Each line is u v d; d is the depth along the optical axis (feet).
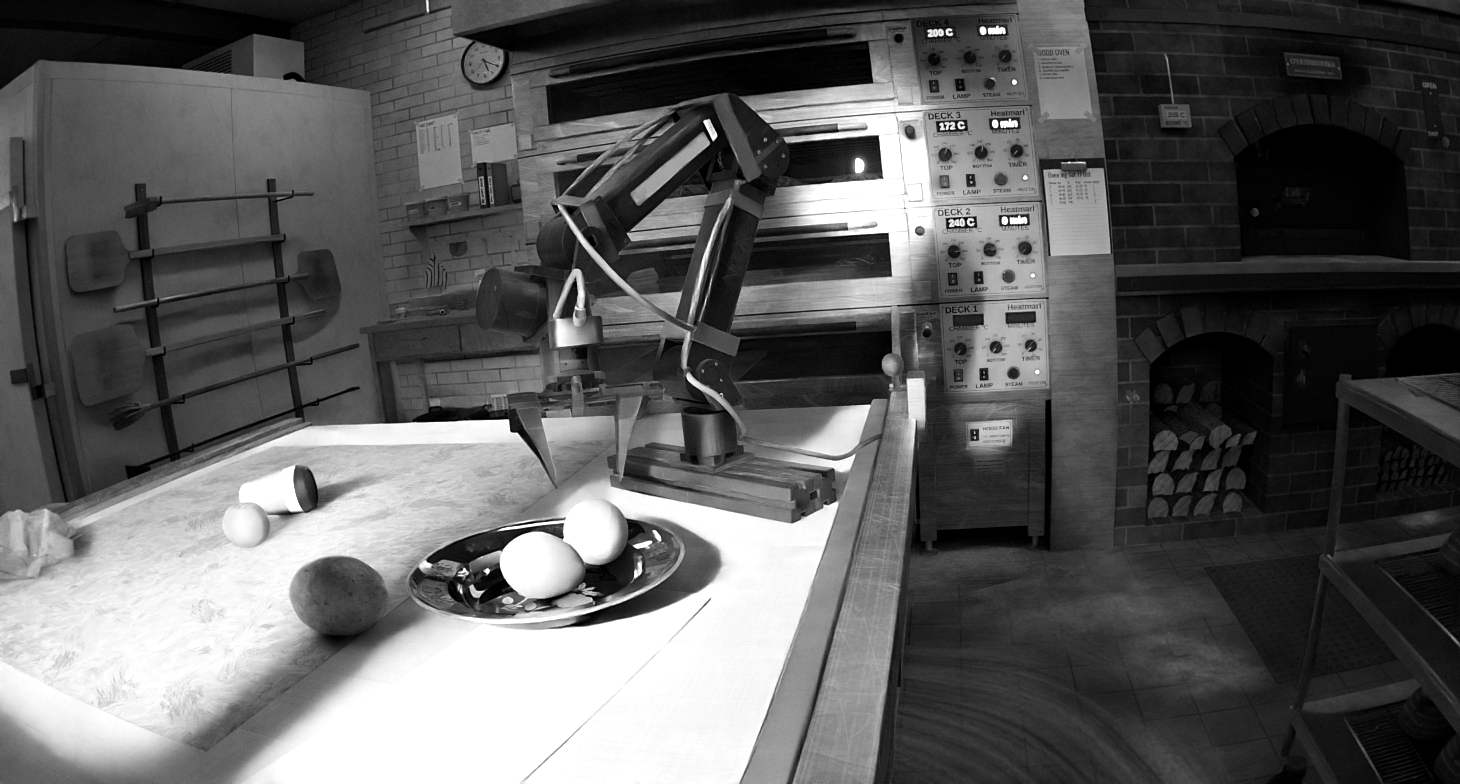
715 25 9.085
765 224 9.268
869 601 2.142
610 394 2.775
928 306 9.170
